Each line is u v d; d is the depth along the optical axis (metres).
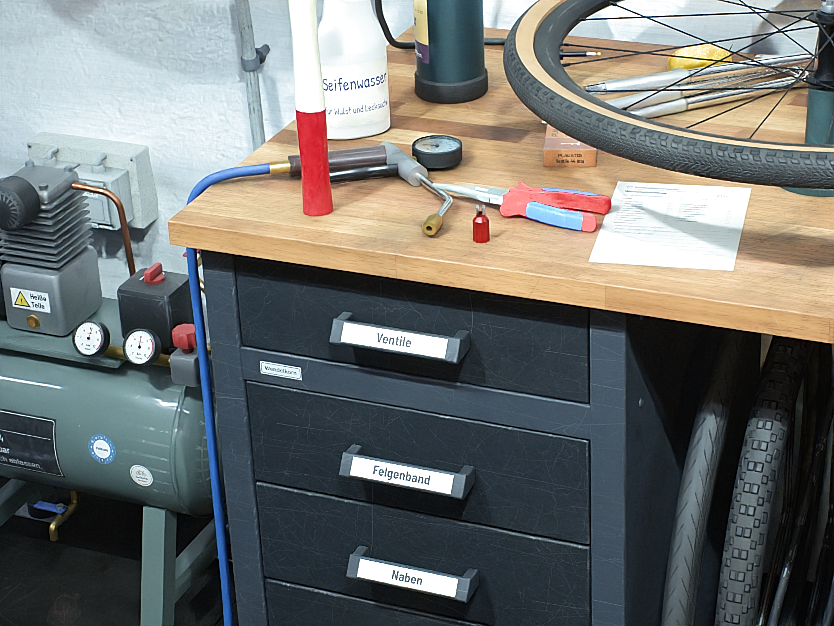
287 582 2.463
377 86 2.415
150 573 2.910
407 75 2.623
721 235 2.148
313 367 2.297
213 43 3.034
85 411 2.841
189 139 3.139
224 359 2.342
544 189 2.222
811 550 2.827
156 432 2.798
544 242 2.154
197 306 2.396
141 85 3.134
